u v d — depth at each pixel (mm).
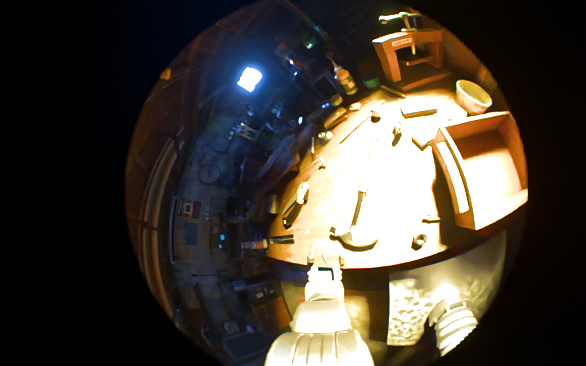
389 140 250
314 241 351
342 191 320
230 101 2083
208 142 1726
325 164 379
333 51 829
